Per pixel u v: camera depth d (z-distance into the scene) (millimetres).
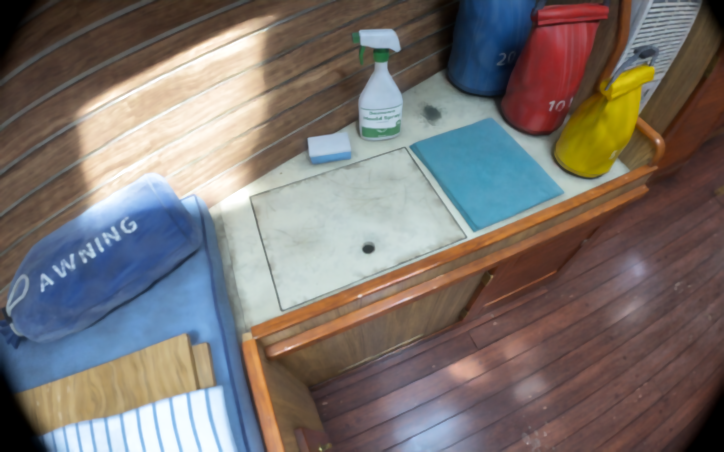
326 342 721
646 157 753
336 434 975
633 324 1129
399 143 868
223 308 563
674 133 1054
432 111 936
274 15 656
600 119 665
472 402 1016
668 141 1087
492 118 905
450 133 869
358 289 596
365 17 807
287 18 685
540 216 676
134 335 505
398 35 895
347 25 786
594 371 1048
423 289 656
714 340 1066
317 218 742
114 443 383
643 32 737
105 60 500
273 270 673
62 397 412
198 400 419
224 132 712
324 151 809
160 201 508
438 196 774
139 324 515
